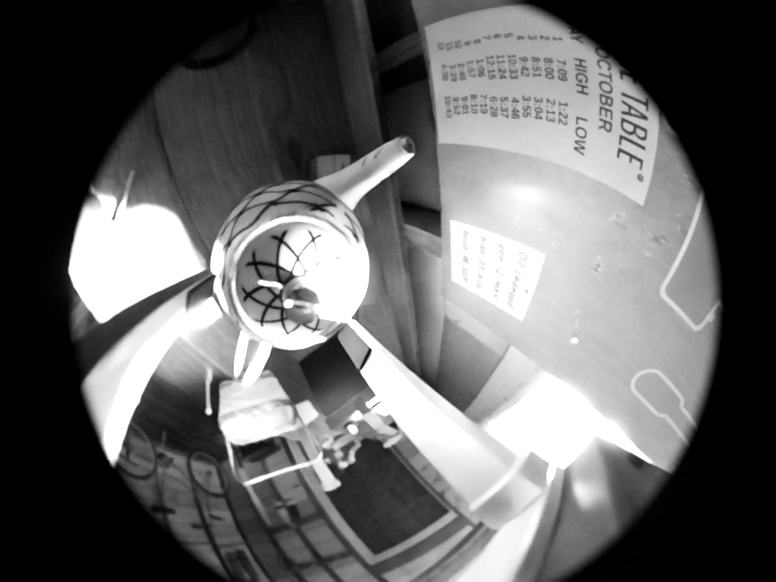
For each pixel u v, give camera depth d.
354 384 0.378
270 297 0.068
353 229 0.091
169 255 0.154
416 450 1.634
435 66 0.091
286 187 0.079
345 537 0.928
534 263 0.158
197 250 0.189
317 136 0.220
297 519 0.942
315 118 0.198
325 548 0.786
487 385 0.538
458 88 0.099
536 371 0.323
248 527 0.760
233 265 0.061
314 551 0.714
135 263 0.105
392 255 0.385
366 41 0.093
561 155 0.081
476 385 0.619
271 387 0.337
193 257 0.188
